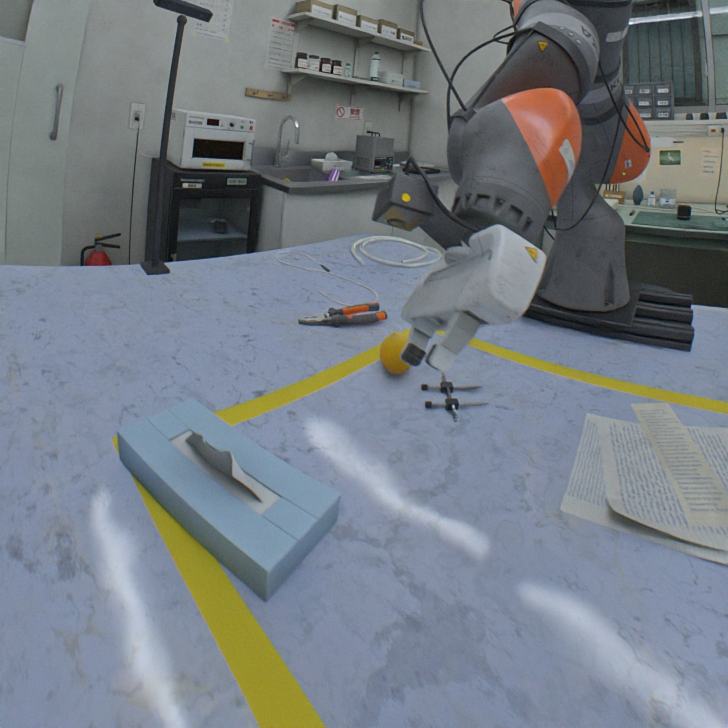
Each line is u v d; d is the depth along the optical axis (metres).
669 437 0.276
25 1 1.444
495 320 0.238
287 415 0.412
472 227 0.322
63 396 0.336
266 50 2.263
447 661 0.097
